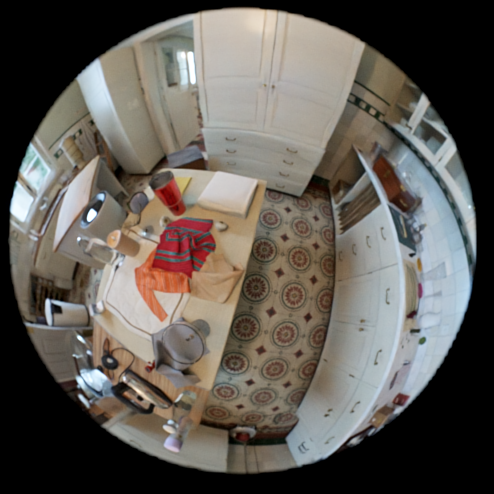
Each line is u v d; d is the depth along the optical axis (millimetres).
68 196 562
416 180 463
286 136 930
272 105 696
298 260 1331
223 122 925
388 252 555
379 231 670
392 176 533
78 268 1104
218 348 346
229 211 515
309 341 995
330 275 1268
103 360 197
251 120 869
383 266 581
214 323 381
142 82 569
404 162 570
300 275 1268
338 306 954
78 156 656
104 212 425
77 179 669
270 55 285
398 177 477
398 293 393
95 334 285
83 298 945
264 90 585
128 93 562
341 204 1298
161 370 252
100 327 310
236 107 771
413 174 486
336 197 1485
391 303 420
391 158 763
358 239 916
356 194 1120
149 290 404
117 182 1321
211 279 416
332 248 1396
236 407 664
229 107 778
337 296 1014
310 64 273
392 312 385
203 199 523
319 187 1796
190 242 460
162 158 2018
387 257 557
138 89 637
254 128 936
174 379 272
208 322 381
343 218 1357
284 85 507
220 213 543
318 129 762
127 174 1900
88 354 266
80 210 474
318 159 1004
